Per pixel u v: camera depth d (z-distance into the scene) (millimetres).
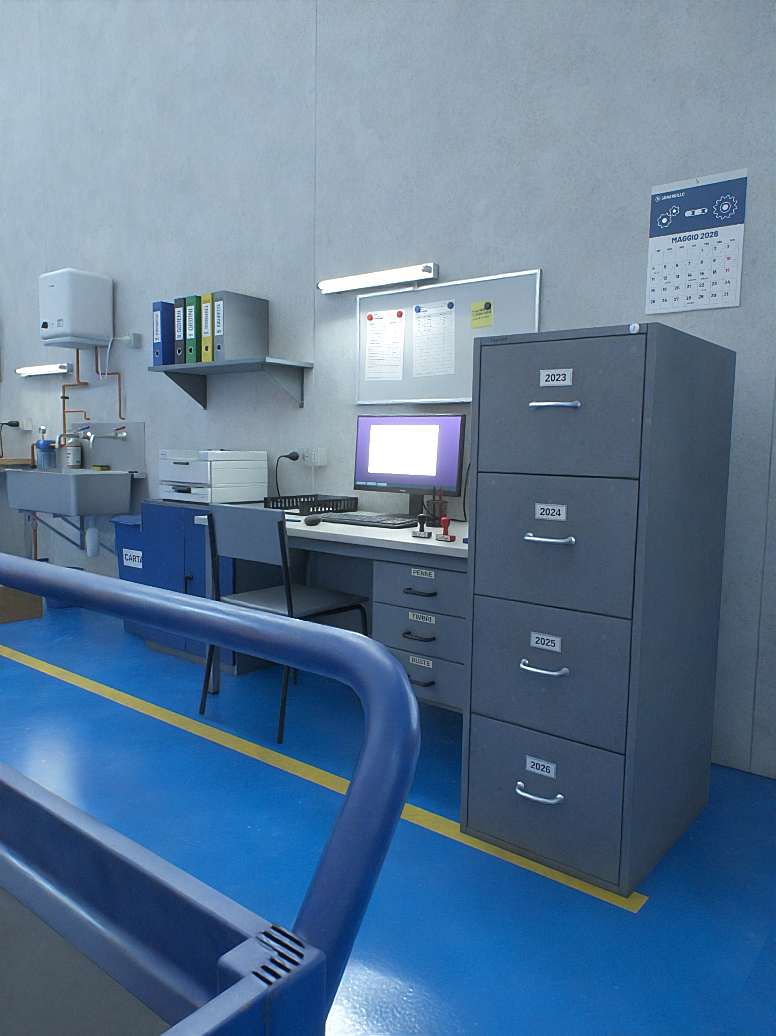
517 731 1931
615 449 1720
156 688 3218
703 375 1911
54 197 4941
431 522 2836
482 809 2015
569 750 1843
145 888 334
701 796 2192
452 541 2427
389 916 1694
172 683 3288
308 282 3571
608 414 1724
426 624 2438
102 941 344
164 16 4107
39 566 548
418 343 3182
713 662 2182
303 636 376
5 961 326
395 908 1724
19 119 5156
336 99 3388
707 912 1729
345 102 3356
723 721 2521
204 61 3927
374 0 3219
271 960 277
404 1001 1437
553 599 1843
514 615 1914
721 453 2084
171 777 2373
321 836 2033
